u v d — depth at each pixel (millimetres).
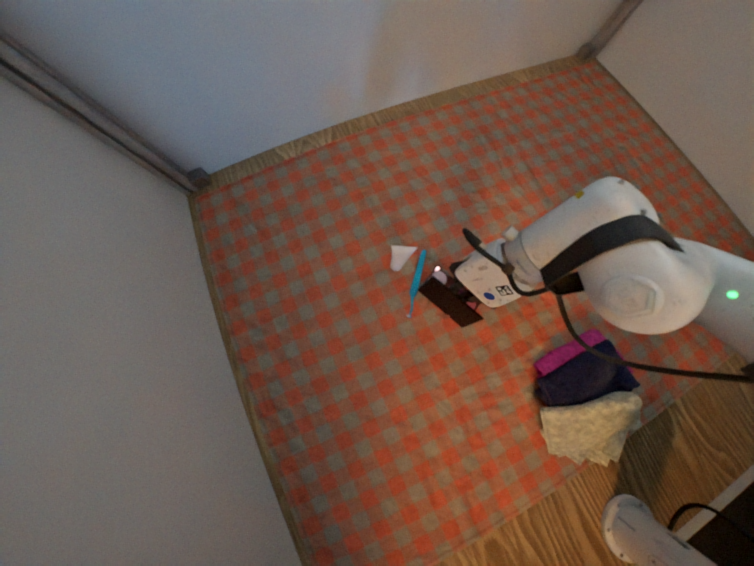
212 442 327
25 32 236
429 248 516
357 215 535
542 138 604
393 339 469
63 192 264
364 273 502
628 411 352
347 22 386
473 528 384
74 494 171
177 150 464
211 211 534
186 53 328
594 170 582
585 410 376
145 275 342
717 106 515
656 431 426
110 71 304
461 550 375
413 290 474
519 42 575
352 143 585
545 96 645
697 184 580
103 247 291
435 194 551
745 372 154
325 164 568
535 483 403
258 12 323
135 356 275
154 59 316
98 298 260
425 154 580
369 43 437
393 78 538
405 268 506
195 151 487
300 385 444
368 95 556
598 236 179
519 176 570
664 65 569
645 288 151
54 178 259
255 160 572
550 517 389
